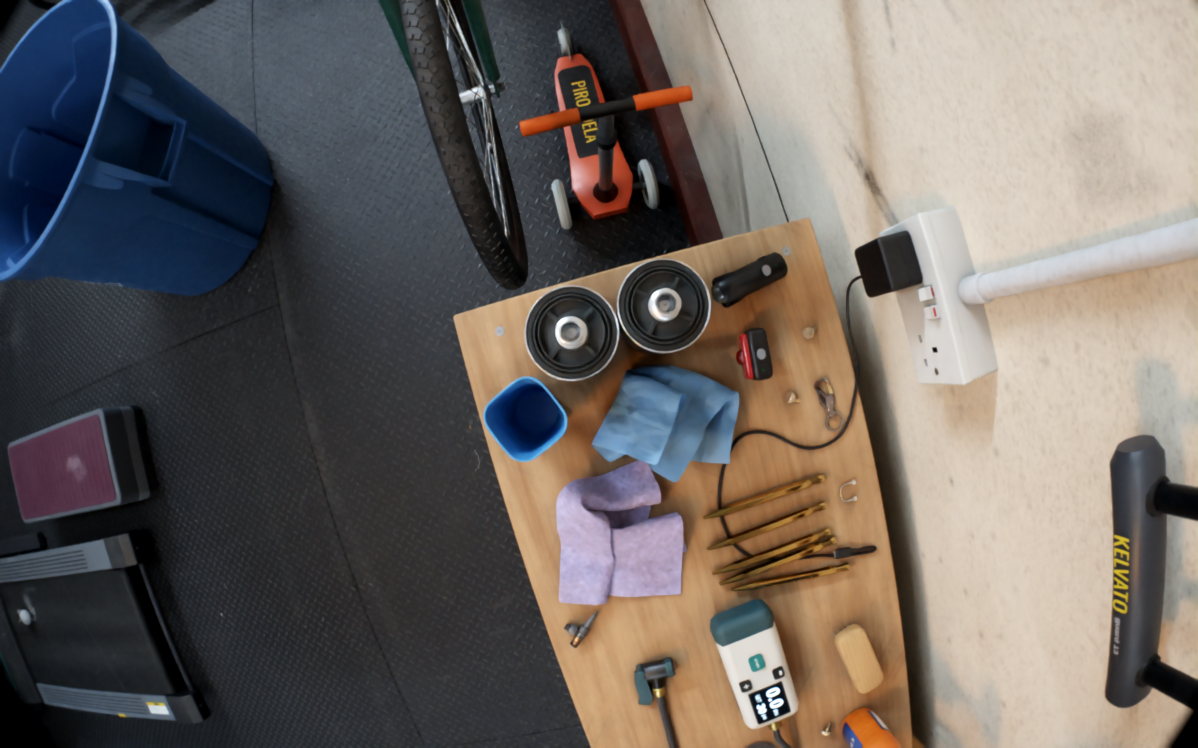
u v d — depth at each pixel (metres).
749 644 0.589
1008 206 0.383
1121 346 0.291
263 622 1.457
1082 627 0.354
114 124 0.772
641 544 0.615
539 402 0.637
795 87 0.701
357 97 1.510
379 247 1.496
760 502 0.628
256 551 1.465
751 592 0.635
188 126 0.923
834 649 0.633
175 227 1.104
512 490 0.636
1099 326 0.311
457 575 1.470
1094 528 0.340
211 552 1.462
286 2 1.520
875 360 0.715
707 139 1.188
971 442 0.522
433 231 1.499
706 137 1.190
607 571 0.626
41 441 1.267
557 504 0.597
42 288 1.482
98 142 0.743
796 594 0.635
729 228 1.238
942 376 0.485
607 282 0.644
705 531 0.637
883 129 0.534
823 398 0.643
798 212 0.836
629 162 1.509
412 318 1.491
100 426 1.272
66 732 1.414
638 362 0.642
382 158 1.504
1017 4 0.286
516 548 1.474
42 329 1.477
